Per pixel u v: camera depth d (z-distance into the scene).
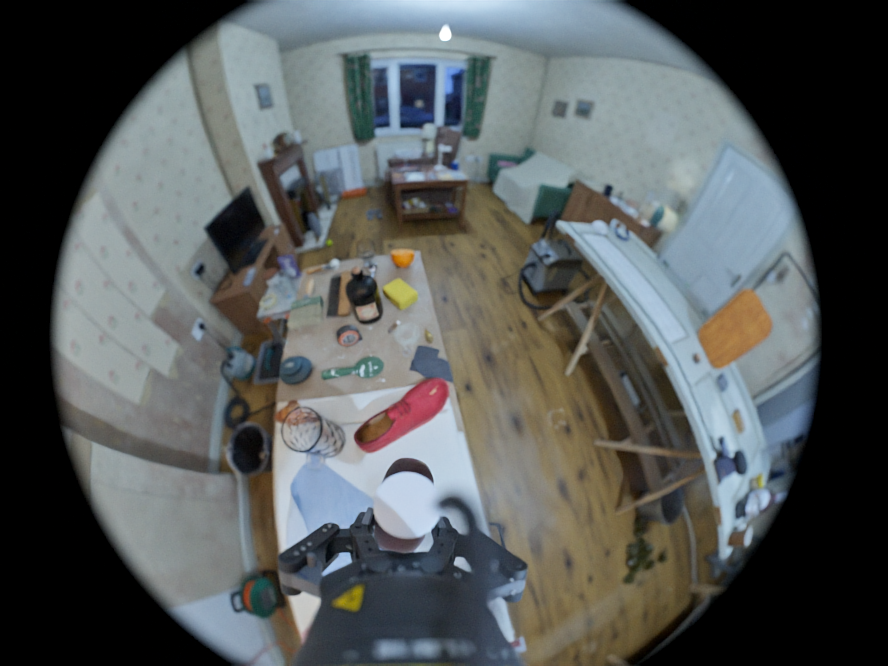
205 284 1.130
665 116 0.834
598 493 0.994
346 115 2.261
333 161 2.783
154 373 0.649
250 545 0.712
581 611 0.550
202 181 0.926
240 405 1.216
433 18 0.952
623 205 1.554
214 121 0.753
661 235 1.500
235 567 0.529
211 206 1.094
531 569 0.777
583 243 1.033
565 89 1.771
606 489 1.001
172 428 0.698
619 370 1.487
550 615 0.576
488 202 3.039
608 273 0.894
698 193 0.931
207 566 0.379
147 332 0.624
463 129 2.728
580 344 1.275
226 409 1.186
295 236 2.061
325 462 0.496
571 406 1.331
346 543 0.107
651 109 0.924
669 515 0.695
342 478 0.477
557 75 1.724
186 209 0.842
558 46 1.143
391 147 2.790
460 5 0.661
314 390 0.608
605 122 1.543
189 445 0.788
